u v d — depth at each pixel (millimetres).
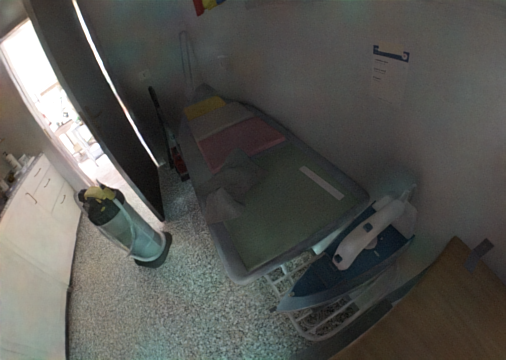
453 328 159
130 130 1732
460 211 245
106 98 1339
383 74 296
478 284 182
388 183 405
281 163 568
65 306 1061
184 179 1967
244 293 1097
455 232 263
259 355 816
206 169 620
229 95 1310
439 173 270
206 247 1387
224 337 915
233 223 452
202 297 1115
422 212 334
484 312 147
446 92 205
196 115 935
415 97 260
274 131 660
